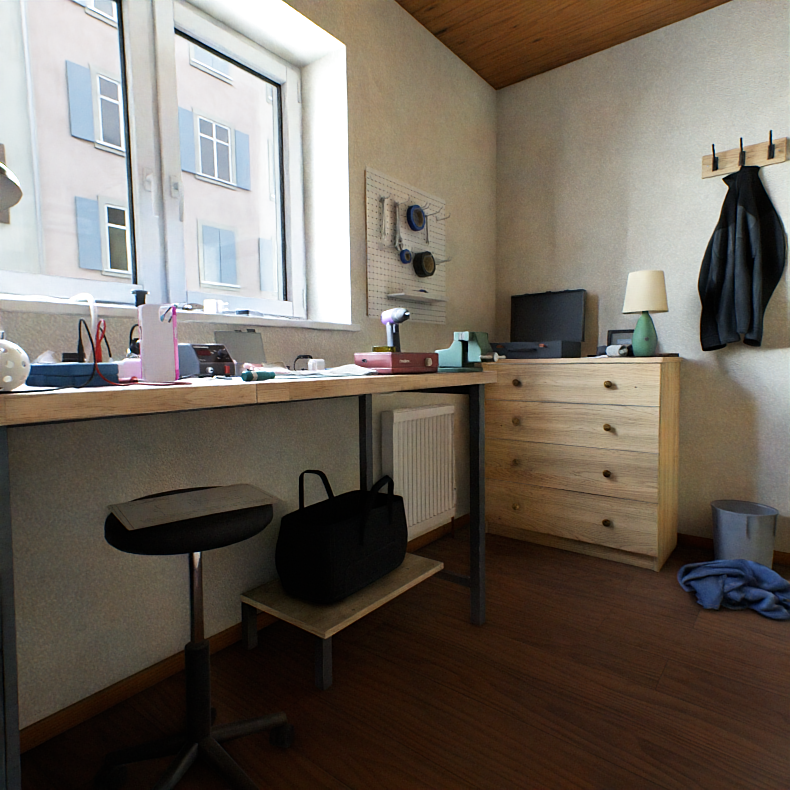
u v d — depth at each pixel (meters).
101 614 1.392
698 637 1.724
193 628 1.116
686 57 2.453
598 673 1.529
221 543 0.988
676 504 2.533
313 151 2.190
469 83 2.796
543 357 2.537
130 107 1.662
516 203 2.996
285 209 2.170
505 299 3.070
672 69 2.490
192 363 1.309
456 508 2.823
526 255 2.975
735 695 1.436
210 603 1.647
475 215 2.892
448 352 1.647
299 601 1.621
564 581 2.149
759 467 2.361
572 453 2.417
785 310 2.275
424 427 2.384
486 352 1.602
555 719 1.338
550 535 2.539
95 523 1.372
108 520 1.023
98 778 1.132
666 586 2.101
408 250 2.329
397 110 2.318
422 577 1.809
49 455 1.285
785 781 1.156
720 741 1.268
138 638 1.472
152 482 1.487
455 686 1.471
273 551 1.838
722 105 2.377
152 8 1.713
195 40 1.846
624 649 1.653
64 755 1.248
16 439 1.231
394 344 1.861
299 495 1.794
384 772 1.174
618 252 2.673
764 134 2.291
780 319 2.287
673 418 2.419
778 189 2.270
